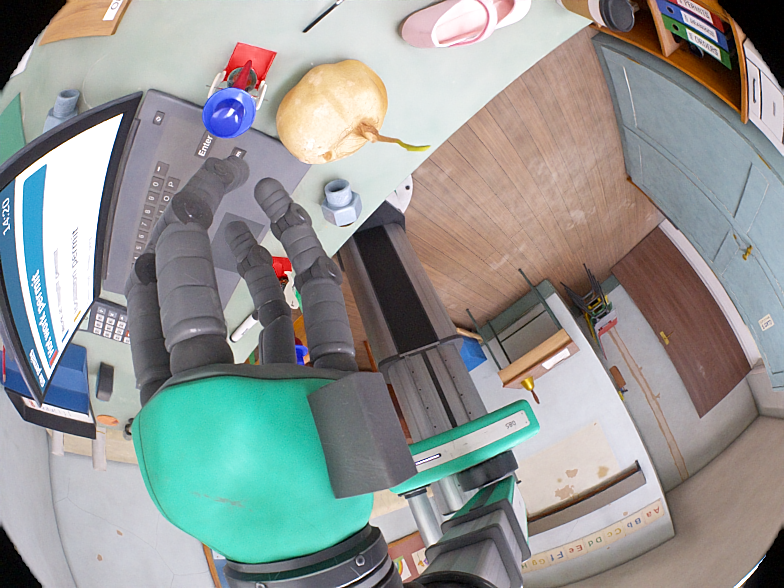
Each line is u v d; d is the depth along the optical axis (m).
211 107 0.145
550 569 1.779
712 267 1.182
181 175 0.290
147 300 0.093
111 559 0.682
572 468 2.009
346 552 0.070
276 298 0.162
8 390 0.290
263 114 0.289
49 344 0.198
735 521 0.592
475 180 1.444
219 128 0.145
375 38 0.255
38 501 0.390
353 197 0.399
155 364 0.086
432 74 0.310
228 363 0.075
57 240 0.165
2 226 0.067
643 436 2.450
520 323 2.646
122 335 0.438
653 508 1.415
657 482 1.483
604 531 1.622
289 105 0.232
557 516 1.863
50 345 0.201
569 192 1.720
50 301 0.183
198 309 0.074
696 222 1.136
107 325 0.401
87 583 0.408
